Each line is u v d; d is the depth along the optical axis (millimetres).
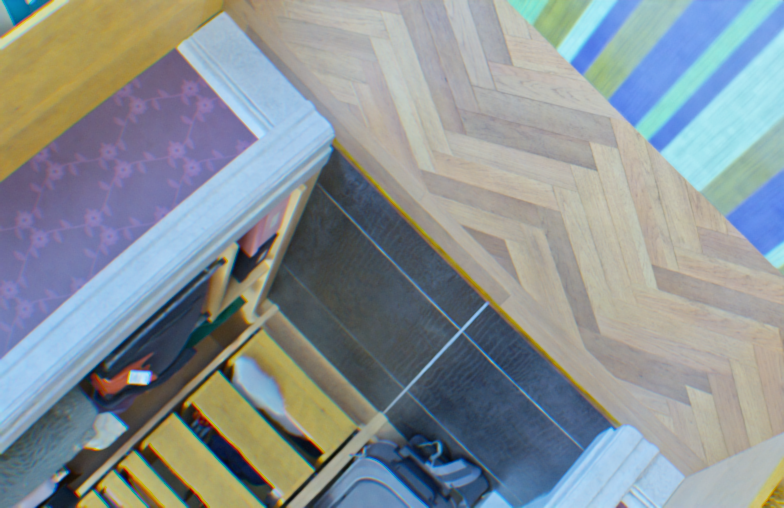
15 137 2271
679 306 2382
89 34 2240
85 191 2453
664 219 2240
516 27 2157
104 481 3207
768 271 2154
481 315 2903
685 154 2086
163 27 2548
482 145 2450
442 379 3281
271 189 2679
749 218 2089
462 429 3418
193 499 3741
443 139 2525
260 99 2734
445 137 2516
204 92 2692
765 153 1968
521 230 2557
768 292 2190
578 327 2662
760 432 2492
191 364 4004
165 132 2604
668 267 2324
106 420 2730
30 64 2100
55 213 2398
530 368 2921
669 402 2631
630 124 2133
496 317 2863
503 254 2663
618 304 2508
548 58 2157
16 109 2183
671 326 2442
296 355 3703
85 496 3174
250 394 3566
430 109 2486
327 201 3041
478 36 2239
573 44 2085
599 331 2620
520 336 2850
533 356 2873
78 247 2393
